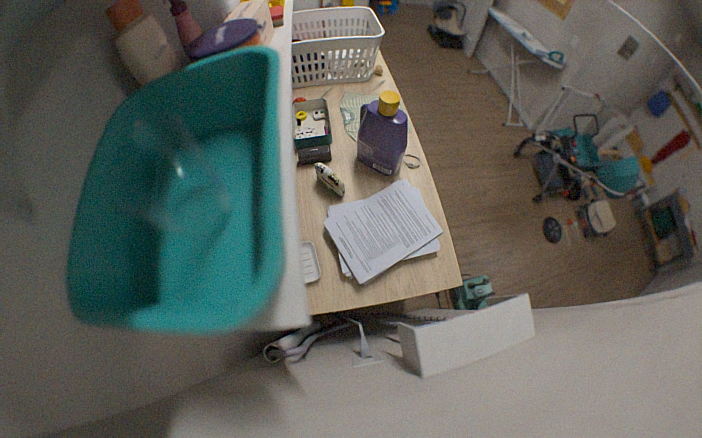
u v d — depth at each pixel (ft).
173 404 0.749
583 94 4.804
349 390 1.032
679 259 3.207
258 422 0.698
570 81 4.496
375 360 1.508
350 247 2.178
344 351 2.057
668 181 4.001
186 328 0.456
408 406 0.740
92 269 0.589
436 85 7.464
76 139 0.541
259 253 0.941
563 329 0.929
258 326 0.850
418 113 6.902
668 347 0.208
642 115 4.678
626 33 2.129
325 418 0.737
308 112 2.953
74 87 0.461
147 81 0.824
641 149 5.277
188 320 0.463
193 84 0.888
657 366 0.197
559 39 4.118
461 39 8.527
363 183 2.587
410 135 2.836
